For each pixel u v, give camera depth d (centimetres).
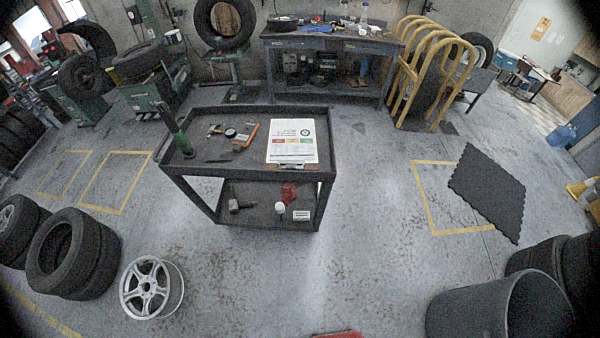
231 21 204.5
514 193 152.6
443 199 155.1
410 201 155.5
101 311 92.1
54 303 85.8
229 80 280.4
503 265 111.8
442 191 160.4
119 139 206.6
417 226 141.1
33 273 66.3
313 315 105.7
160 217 145.1
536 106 288.1
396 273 119.9
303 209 138.4
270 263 127.3
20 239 85.8
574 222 122.5
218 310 105.6
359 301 110.1
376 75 261.6
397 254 128.5
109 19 180.0
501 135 214.3
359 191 162.9
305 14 197.3
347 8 190.3
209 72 267.7
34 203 110.4
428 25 149.5
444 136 207.4
